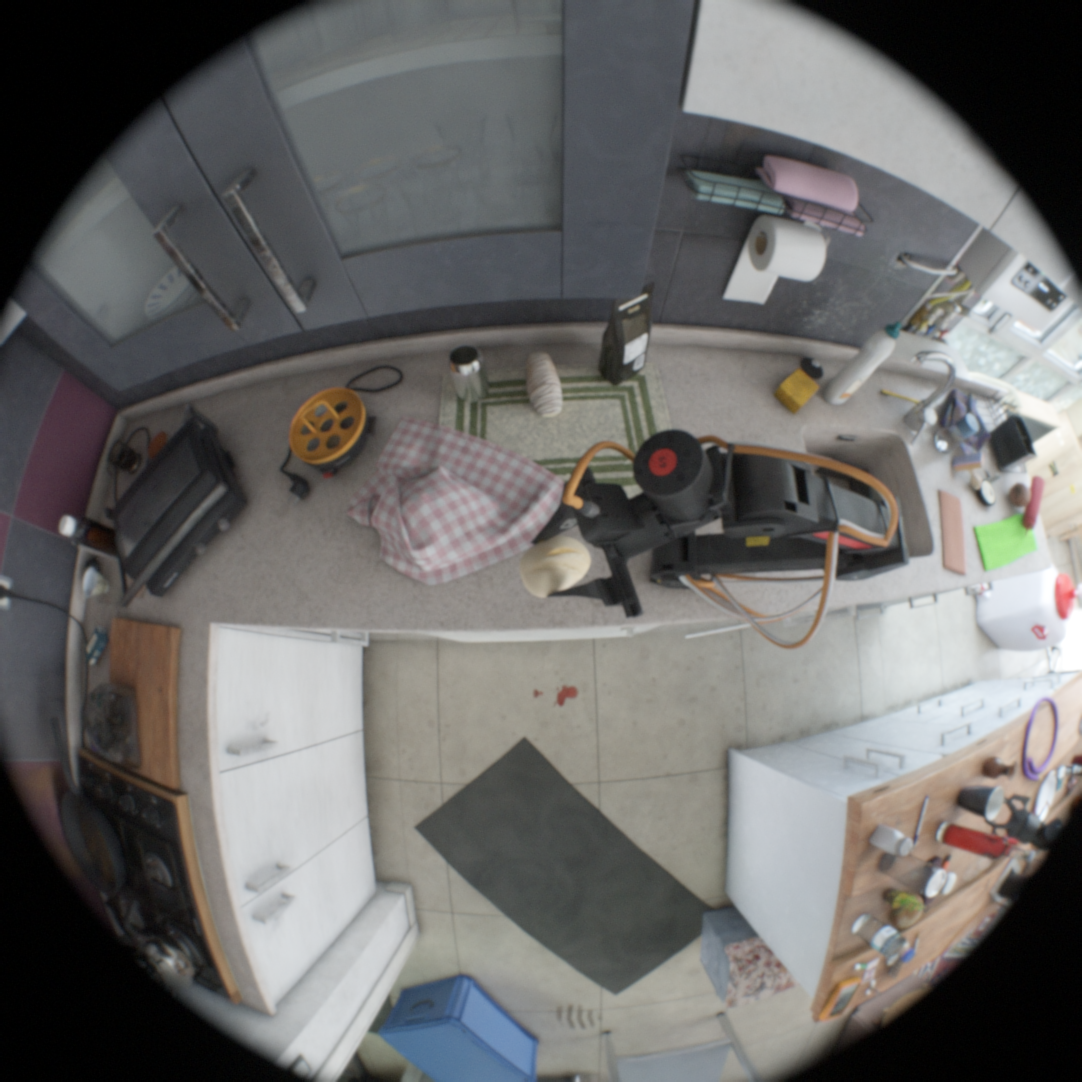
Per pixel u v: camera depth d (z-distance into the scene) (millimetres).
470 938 1185
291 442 706
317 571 705
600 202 265
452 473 715
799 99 148
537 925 1204
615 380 769
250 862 626
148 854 476
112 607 684
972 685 1307
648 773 1389
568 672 1506
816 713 1421
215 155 158
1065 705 583
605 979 1108
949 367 571
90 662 616
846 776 833
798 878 784
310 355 793
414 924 1173
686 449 315
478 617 679
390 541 673
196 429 681
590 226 289
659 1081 709
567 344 835
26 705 417
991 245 404
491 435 769
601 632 1110
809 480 337
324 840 955
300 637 1048
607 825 1331
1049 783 533
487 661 1522
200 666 651
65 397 589
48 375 509
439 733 1445
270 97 135
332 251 285
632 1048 950
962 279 662
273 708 873
